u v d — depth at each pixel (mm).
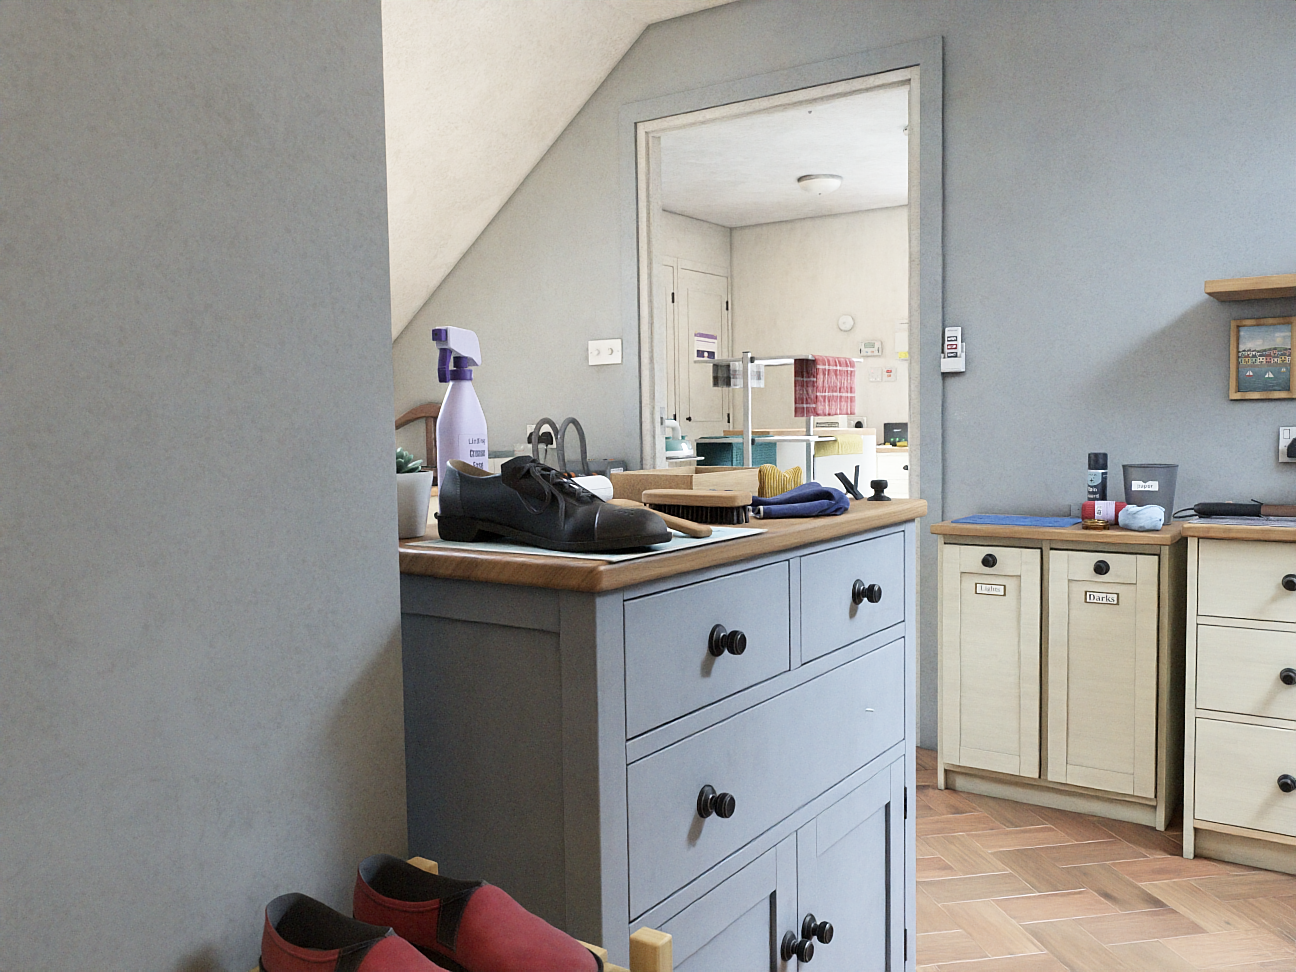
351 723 1006
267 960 864
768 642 1301
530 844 1096
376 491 1024
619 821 1056
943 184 3152
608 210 3838
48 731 779
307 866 968
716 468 1885
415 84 3349
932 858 2471
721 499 1332
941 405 3184
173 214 849
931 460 3209
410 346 4448
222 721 895
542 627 1059
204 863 884
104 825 814
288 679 947
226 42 883
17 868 763
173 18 845
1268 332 2701
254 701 919
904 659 1666
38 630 771
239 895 912
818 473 6093
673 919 1142
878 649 1581
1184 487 2839
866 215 7122
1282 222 2677
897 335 6931
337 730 992
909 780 1691
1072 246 2960
